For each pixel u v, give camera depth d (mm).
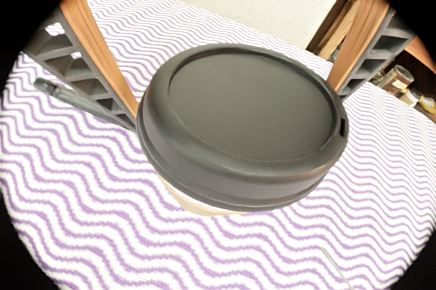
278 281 121
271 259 128
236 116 51
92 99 56
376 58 52
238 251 127
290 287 120
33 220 108
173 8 285
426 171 213
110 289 100
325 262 134
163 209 132
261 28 374
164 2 292
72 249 106
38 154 131
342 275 128
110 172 137
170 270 113
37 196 116
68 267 100
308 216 151
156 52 217
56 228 110
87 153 140
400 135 236
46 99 156
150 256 115
